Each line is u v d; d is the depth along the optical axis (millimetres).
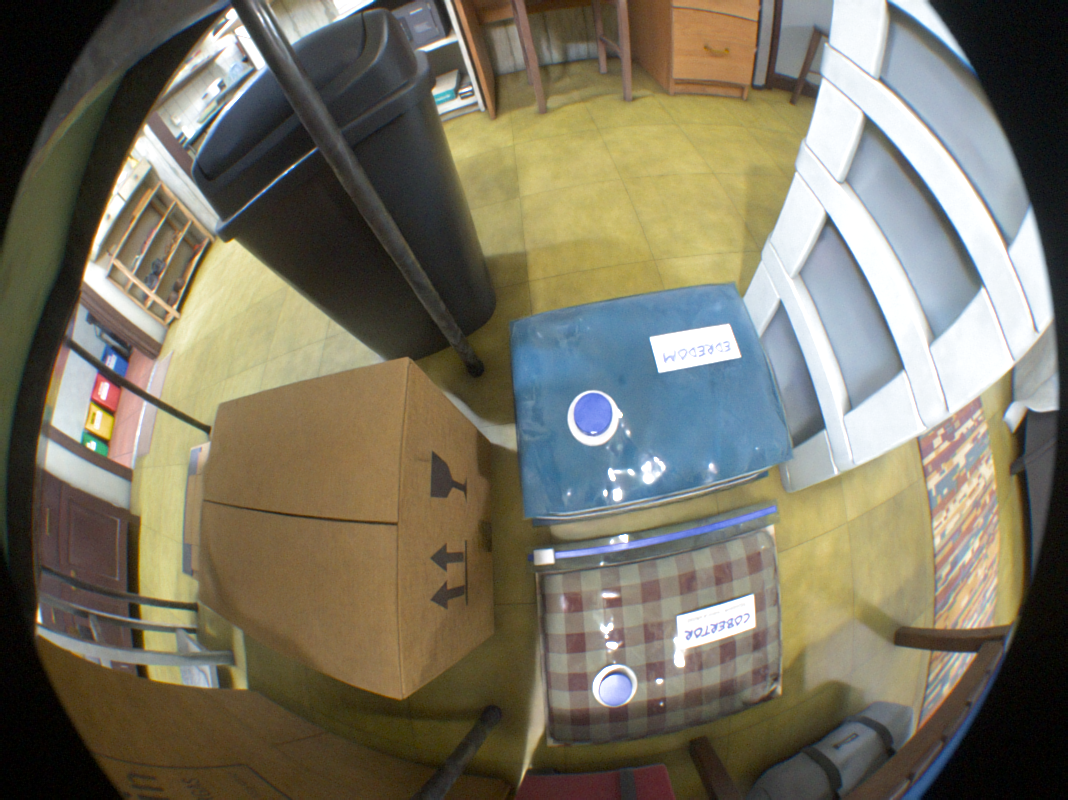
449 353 719
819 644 339
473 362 642
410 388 346
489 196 894
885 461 404
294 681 511
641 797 244
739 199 712
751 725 324
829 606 360
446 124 1177
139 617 679
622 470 401
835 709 261
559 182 855
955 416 328
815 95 867
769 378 401
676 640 386
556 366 468
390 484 302
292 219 340
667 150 833
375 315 563
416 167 371
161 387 1184
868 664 267
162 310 1396
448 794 319
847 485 425
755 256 641
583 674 398
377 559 277
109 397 1535
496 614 512
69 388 996
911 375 169
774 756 273
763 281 463
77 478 565
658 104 952
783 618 387
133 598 376
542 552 478
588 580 457
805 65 659
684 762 332
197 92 1206
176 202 1243
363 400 344
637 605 420
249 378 892
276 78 162
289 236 360
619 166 837
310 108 202
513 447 614
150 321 1287
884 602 305
